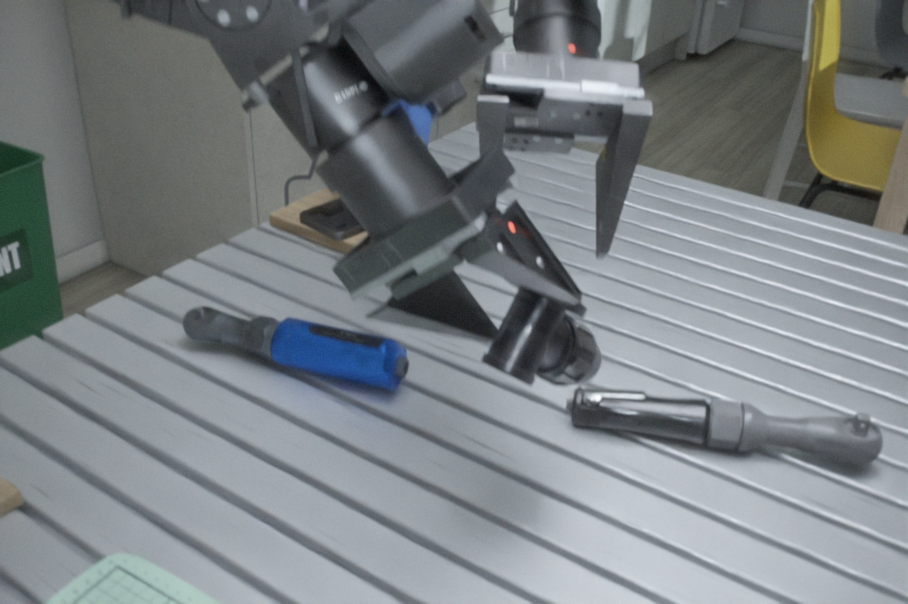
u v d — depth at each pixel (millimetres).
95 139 2243
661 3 3988
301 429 723
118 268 2407
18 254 1741
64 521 622
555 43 564
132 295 899
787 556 622
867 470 706
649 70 4315
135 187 2236
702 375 814
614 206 572
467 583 591
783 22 4838
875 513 663
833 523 661
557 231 1065
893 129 2242
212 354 811
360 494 661
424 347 836
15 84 2047
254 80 438
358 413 745
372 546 616
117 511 633
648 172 1243
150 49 1989
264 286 929
